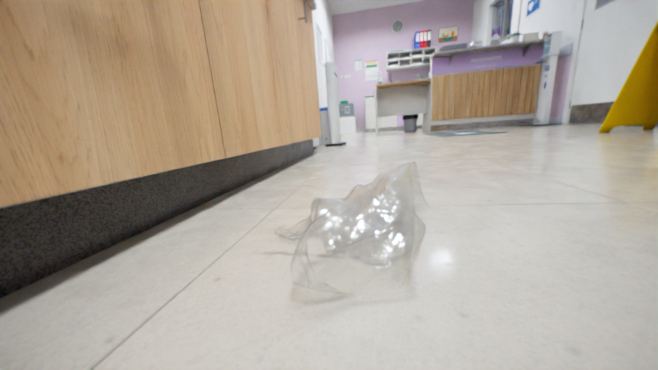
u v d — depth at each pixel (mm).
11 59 229
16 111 231
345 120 5931
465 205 438
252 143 692
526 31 3565
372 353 166
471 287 223
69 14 275
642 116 1454
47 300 251
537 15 3326
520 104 3410
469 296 212
